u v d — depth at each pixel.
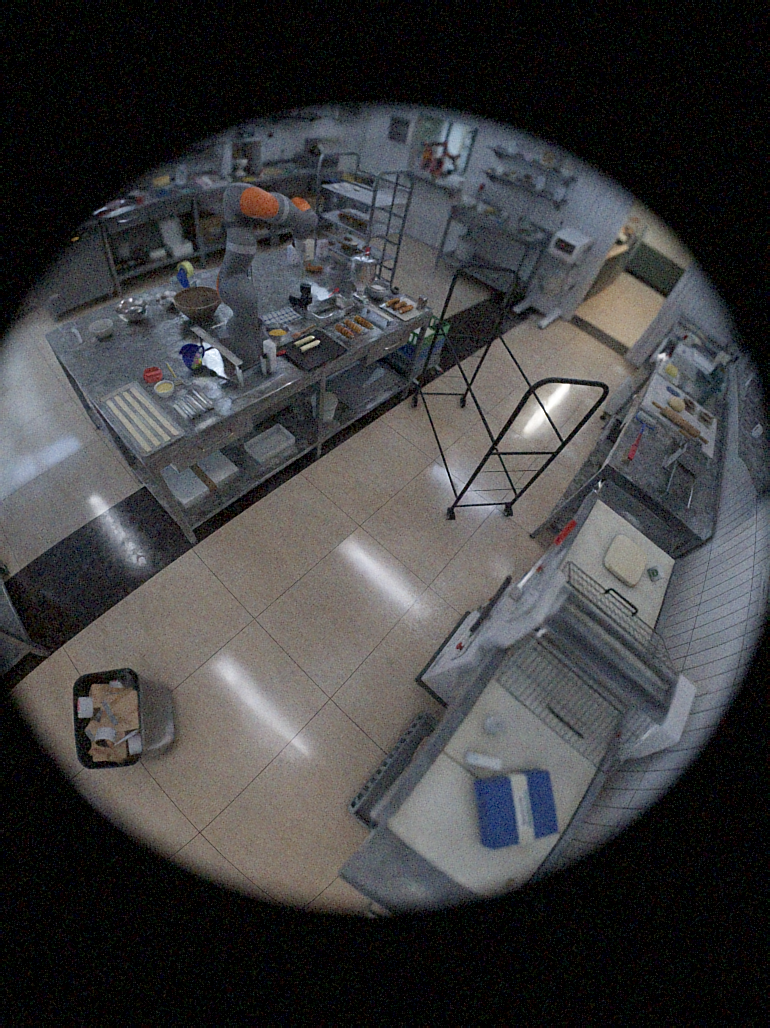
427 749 1.060
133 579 2.023
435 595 2.292
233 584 2.117
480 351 3.910
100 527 2.150
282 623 2.046
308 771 1.674
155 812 1.441
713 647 1.192
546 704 1.191
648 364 3.090
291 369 1.951
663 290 6.818
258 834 1.484
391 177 5.055
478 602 2.314
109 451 2.457
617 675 1.089
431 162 5.623
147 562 2.093
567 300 4.610
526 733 1.130
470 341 3.989
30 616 1.785
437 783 1.016
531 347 4.175
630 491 1.910
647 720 1.083
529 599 1.149
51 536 2.055
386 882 0.888
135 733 1.241
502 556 2.531
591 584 1.349
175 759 1.593
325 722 1.811
